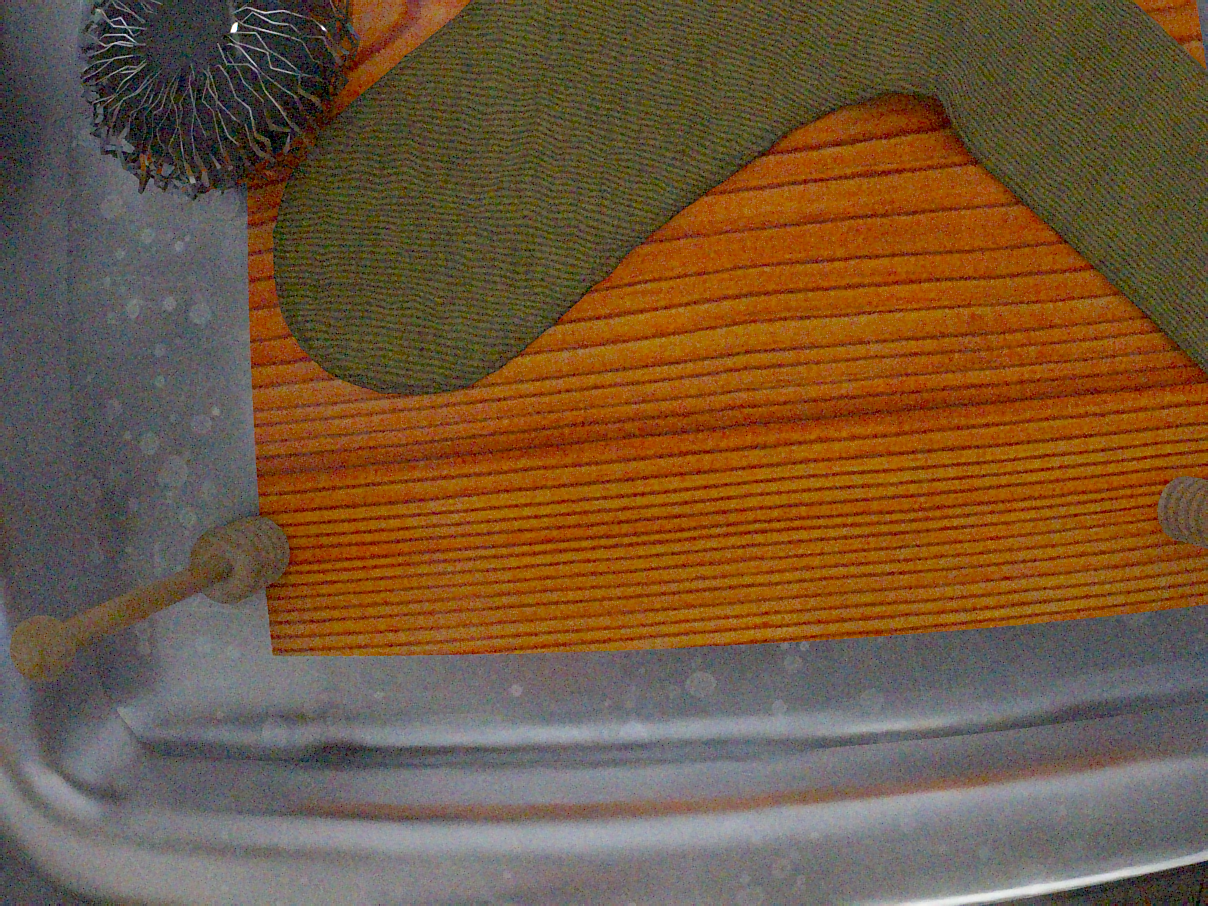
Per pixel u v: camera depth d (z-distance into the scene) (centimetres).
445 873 20.5
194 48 20.1
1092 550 24.9
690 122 23.6
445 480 24.5
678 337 24.3
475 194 23.6
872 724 25.1
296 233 23.5
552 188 23.6
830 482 24.7
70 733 22.5
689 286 24.2
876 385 24.5
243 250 24.2
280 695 25.1
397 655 24.8
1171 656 25.5
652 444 24.5
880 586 24.9
